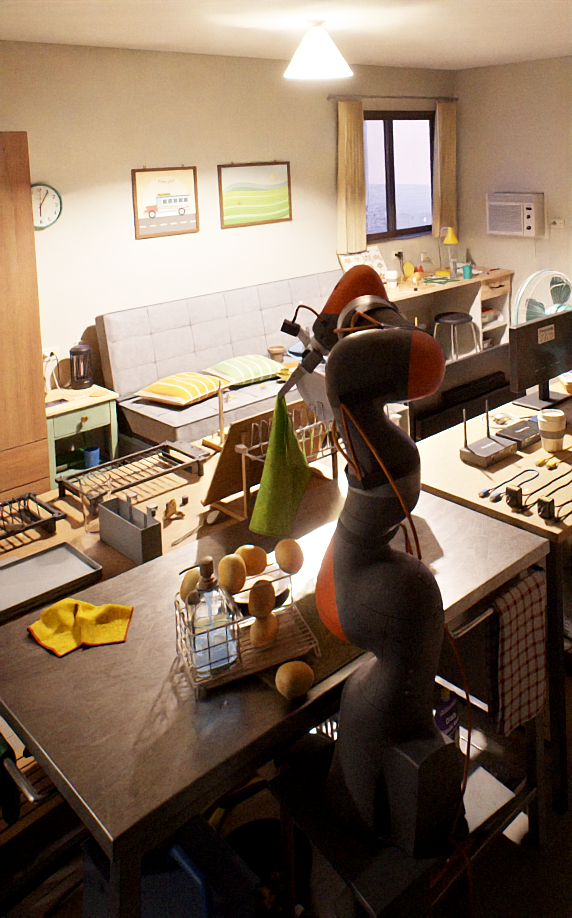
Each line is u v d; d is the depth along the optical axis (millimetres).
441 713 2185
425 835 1391
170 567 2023
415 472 1453
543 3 3735
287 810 1488
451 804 1428
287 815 1615
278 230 5670
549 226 6427
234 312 5153
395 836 1398
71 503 2509
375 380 1425
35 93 4455
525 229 6431
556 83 6278
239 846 1964
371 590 1420
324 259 5988
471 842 1952
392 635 1396
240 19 3862
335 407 1447
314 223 5906
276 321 5366
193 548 2113
